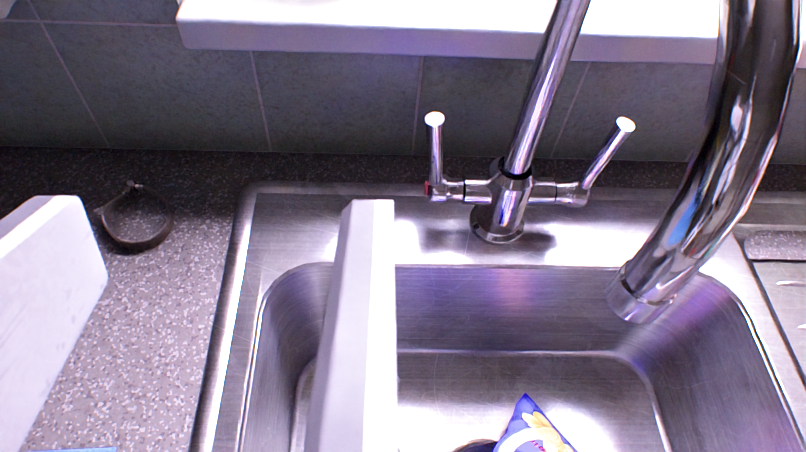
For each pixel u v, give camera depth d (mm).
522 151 428
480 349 626
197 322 454
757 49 163
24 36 452
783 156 583
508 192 456
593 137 557
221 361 432
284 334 532
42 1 427
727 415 496
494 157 580
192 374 428
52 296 89
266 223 514
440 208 534
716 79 174
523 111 401
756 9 162
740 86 167
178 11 425
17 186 529
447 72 487
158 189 535
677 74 492
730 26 168
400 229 517
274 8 429
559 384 612
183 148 564
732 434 488
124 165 551
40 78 488
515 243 513
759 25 162
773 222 542
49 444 394
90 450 392
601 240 520
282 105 517
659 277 215
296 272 490
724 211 183
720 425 504
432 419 583
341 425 52
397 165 567
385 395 55
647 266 217
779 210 551
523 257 504
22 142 555
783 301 496
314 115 528
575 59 451
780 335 469
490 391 604
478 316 567
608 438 579
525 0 452
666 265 209
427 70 485
